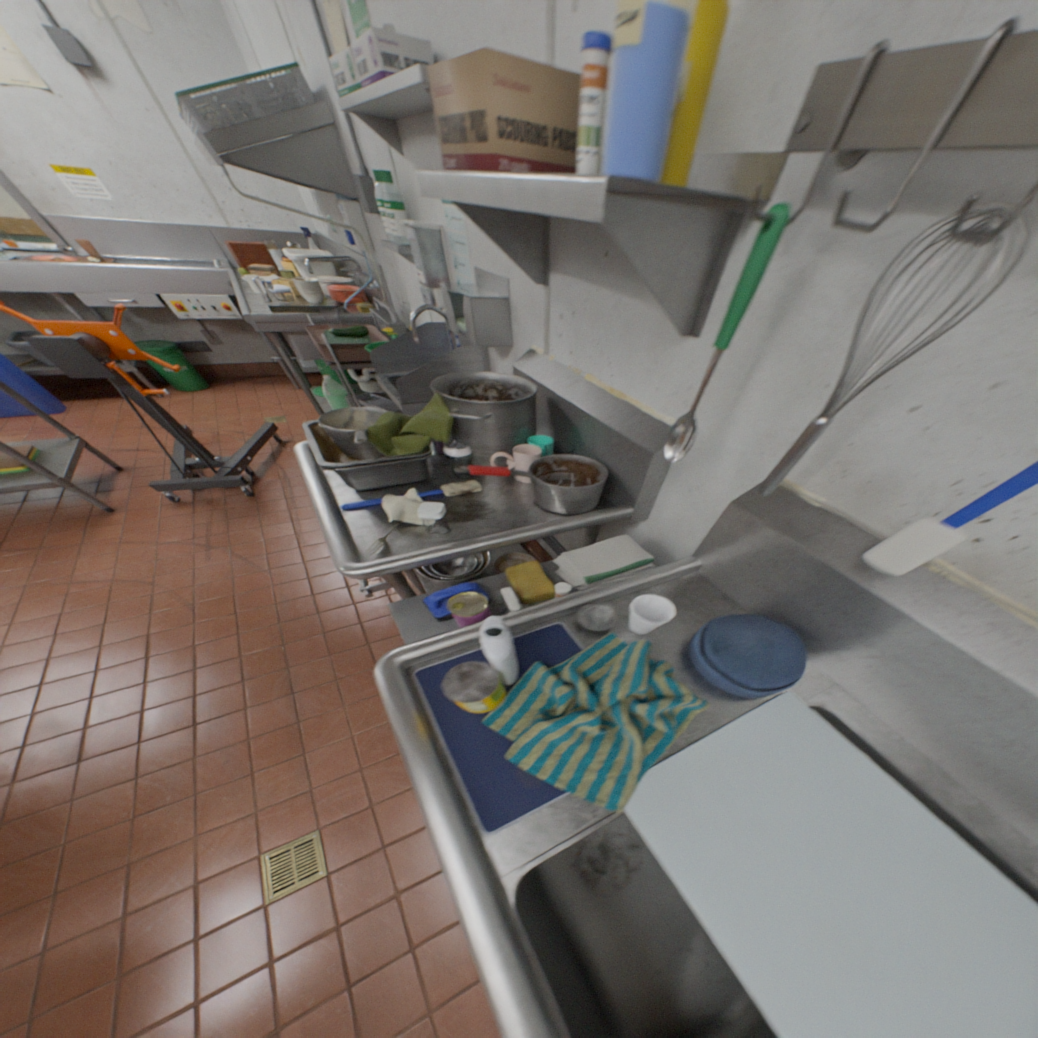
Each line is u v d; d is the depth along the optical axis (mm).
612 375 791
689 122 387
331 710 1306
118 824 1034
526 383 940
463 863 380
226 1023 808
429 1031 824
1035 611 403
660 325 628
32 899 916
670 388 676
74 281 2247
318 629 1535
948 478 410
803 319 452
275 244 2670
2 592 1530
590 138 407
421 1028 826
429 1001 856
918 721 519
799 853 428
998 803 480
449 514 843
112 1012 806
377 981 869
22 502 1925
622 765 466
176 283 2422
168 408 2787
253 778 1140
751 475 622
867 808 468
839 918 390
